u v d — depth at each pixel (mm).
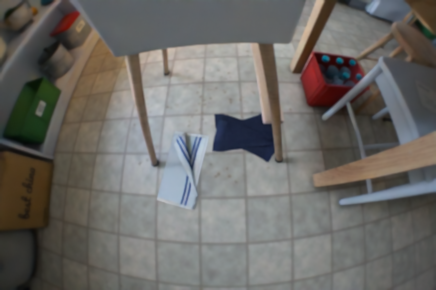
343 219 626
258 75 587
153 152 633
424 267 472
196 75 911
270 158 737
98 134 804
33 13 582
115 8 164
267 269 574
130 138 790
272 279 556
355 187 673
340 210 641
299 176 707
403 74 355
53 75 840
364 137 759
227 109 830
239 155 749
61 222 632
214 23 209
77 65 921
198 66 935
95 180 716
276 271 568
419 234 545
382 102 837
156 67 948
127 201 683
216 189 700
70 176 722
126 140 787
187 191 694
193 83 892
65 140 799
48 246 578
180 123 810
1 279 324
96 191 697
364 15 1217
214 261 594
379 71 404
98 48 1074
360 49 1007
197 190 700
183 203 677
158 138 786
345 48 1002
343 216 630
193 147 765
